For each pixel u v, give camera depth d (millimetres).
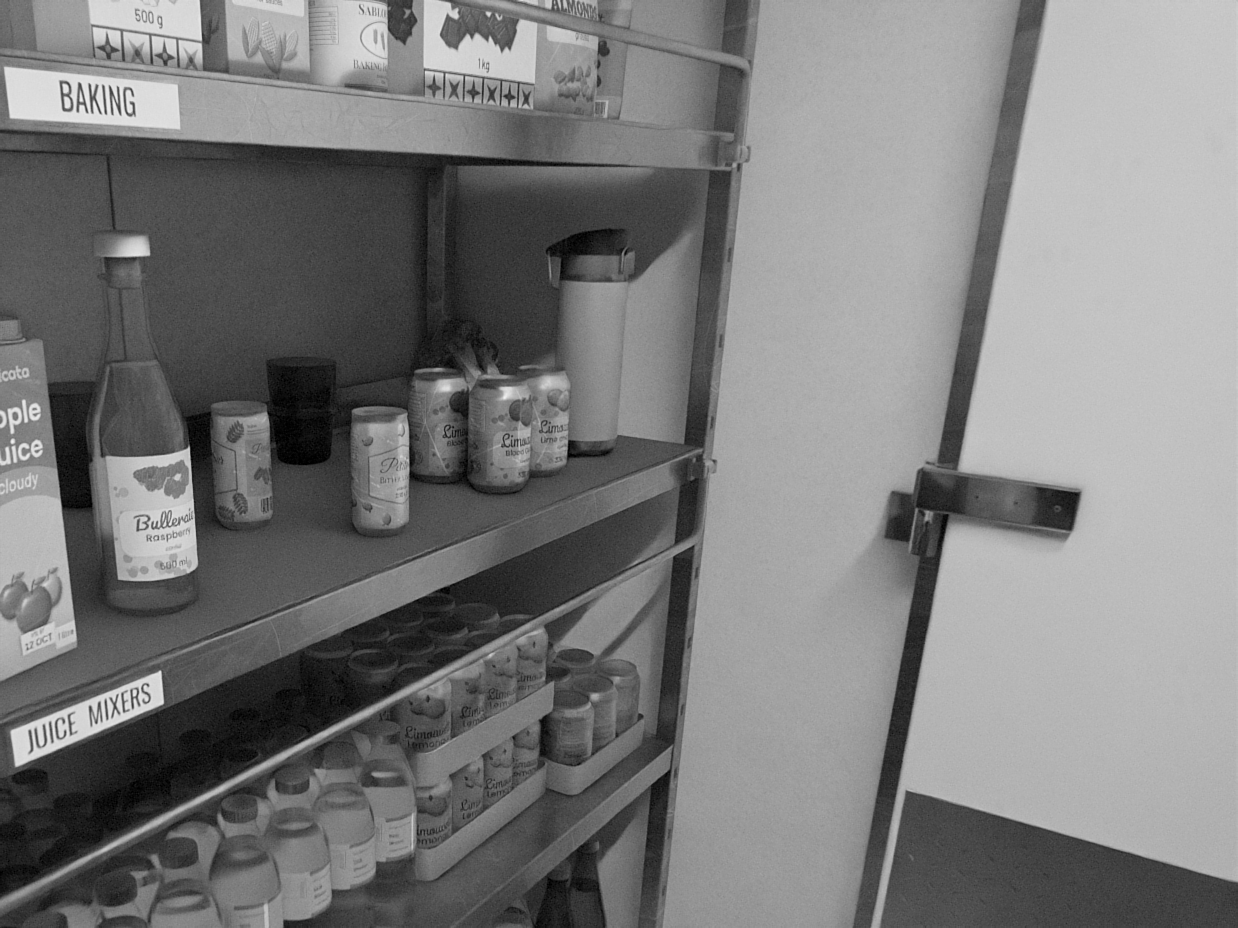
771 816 1657
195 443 1344
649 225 1493
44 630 764
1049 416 1218
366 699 1266
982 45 1226
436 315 1638
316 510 1146
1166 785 1263
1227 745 1217
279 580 942
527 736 1424
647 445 1467
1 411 699
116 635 821
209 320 1337
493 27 1003
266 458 1058
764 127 1376
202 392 1355
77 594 901
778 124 1366
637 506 1627
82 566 966
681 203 1461
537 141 1009
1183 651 1214
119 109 658
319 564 983
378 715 1274
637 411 1583
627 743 1581
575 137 1057
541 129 1010
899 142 1299
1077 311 1174
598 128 1086
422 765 1241
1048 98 1133
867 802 1566
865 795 1565
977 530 1294
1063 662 1285
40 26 725
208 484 1236
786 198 1387
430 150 894
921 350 1353
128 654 789
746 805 1675
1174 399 1150
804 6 1312
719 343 1428
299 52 845
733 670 1620
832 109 1328
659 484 1387
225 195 1313
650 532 1628
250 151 1279
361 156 1425
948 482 1280
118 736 1374
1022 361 1216
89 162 1161
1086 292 1165
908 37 1263
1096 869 1332
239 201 1332
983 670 1337
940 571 1331
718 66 1385
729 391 1500
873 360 1387
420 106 873
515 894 1329
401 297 1612
